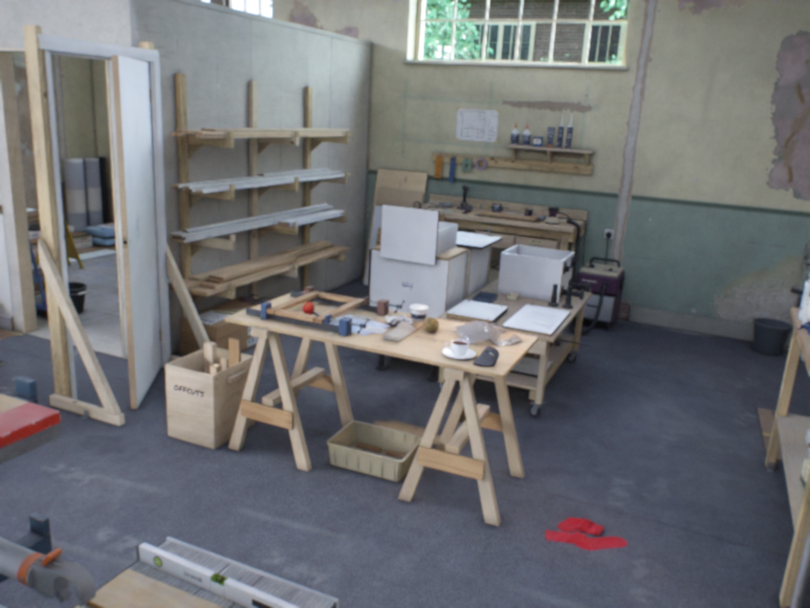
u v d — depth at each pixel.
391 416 4.217
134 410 4.095
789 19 5.516
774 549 3.101
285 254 5.846
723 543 3.123
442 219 6.419
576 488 3.516
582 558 2.957
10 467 3.402
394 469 3.452
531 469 3.680
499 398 3.530
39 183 3.773
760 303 6.063
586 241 6.559
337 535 3.016
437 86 6.815
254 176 5.393
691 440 4.132
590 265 6.215
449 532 3.085
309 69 6.052
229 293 4.925
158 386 4.453
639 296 6.473
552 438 4.052
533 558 2.937
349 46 6.604
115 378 4.538
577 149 6.405
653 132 6.108
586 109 6.295
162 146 4.421
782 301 5.989
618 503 3.401
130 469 3.448
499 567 2.866
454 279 4.706
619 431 4.196
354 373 4.864
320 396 4.446
